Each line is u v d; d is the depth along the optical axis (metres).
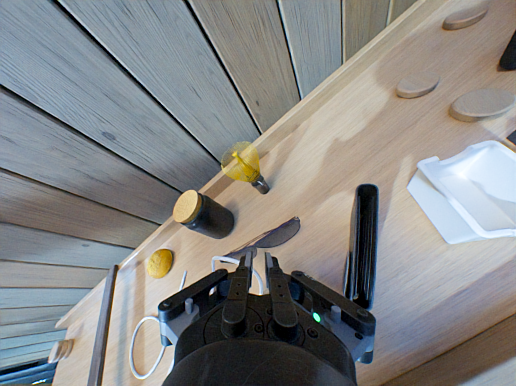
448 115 0.191
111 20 0.173
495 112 0.156
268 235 0.193
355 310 0.078
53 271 0.386
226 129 0.334
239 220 0.305
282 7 0.232
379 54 0.296
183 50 0.220
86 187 0.288
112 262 0.459
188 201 0.244
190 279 0.303
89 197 0.303
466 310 0.120
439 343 0.120
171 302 0.087
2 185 0.229
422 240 0.155
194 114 0.287
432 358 0.119
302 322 0.074
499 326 0.106
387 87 0.260
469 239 0.121
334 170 0.246
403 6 0.304
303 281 0.108
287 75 0.308
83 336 0.421
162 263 0.334
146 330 0.303
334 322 0.079
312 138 0.300
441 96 0.205
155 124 0.271
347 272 0.129
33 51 0.163
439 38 0.246
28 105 0.189
